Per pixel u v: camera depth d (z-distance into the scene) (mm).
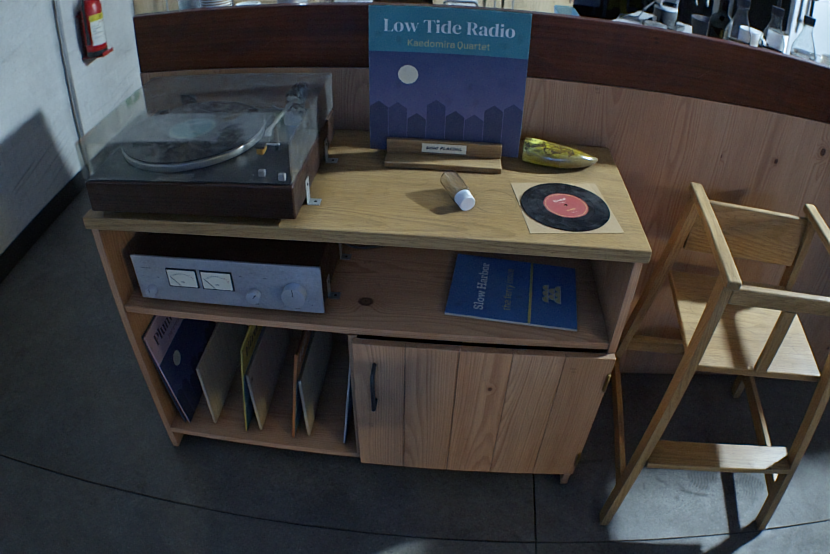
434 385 1248
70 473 1425
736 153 1318
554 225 1062
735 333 1205
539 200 1131
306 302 1204
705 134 1301
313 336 1490
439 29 1099
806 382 1722
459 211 1098
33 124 2219
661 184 1397
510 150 1242
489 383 1230
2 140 2016
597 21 1179
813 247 1449
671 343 1584
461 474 1508
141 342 1323
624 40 1196
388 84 1178
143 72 1337
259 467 1507
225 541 1318
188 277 1190
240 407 1561
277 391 1613
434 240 1038
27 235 2258
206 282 1194
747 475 1450
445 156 1245
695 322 1236
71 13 2346
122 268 1219
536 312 1235
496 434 1333
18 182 2165
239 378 1646
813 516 1304
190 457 1516
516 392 1241
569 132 1345
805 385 1711
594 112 1307
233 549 1302
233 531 1343
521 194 1152
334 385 1639
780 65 1164
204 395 1588
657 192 1412
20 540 1224
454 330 1199
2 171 2038
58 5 2180
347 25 1241
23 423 1543
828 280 1510
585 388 1219
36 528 1264
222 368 1551
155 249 1195
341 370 1685
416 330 1197
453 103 1191
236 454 1536
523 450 1364
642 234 1052
